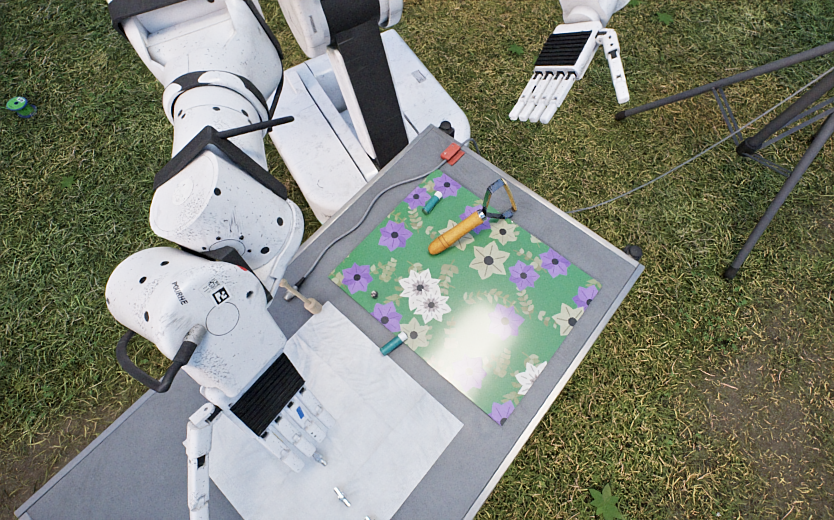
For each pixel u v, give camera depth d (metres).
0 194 1.401
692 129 1.514
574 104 1.562
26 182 1.426
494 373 0.588
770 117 1.533
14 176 1.426
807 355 1.193
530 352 0.600
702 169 1.442
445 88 1.594
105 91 1.586
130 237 1.330
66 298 1.264
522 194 0.708
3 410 1.141
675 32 1.703
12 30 1.704
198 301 0.261
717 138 1.482
